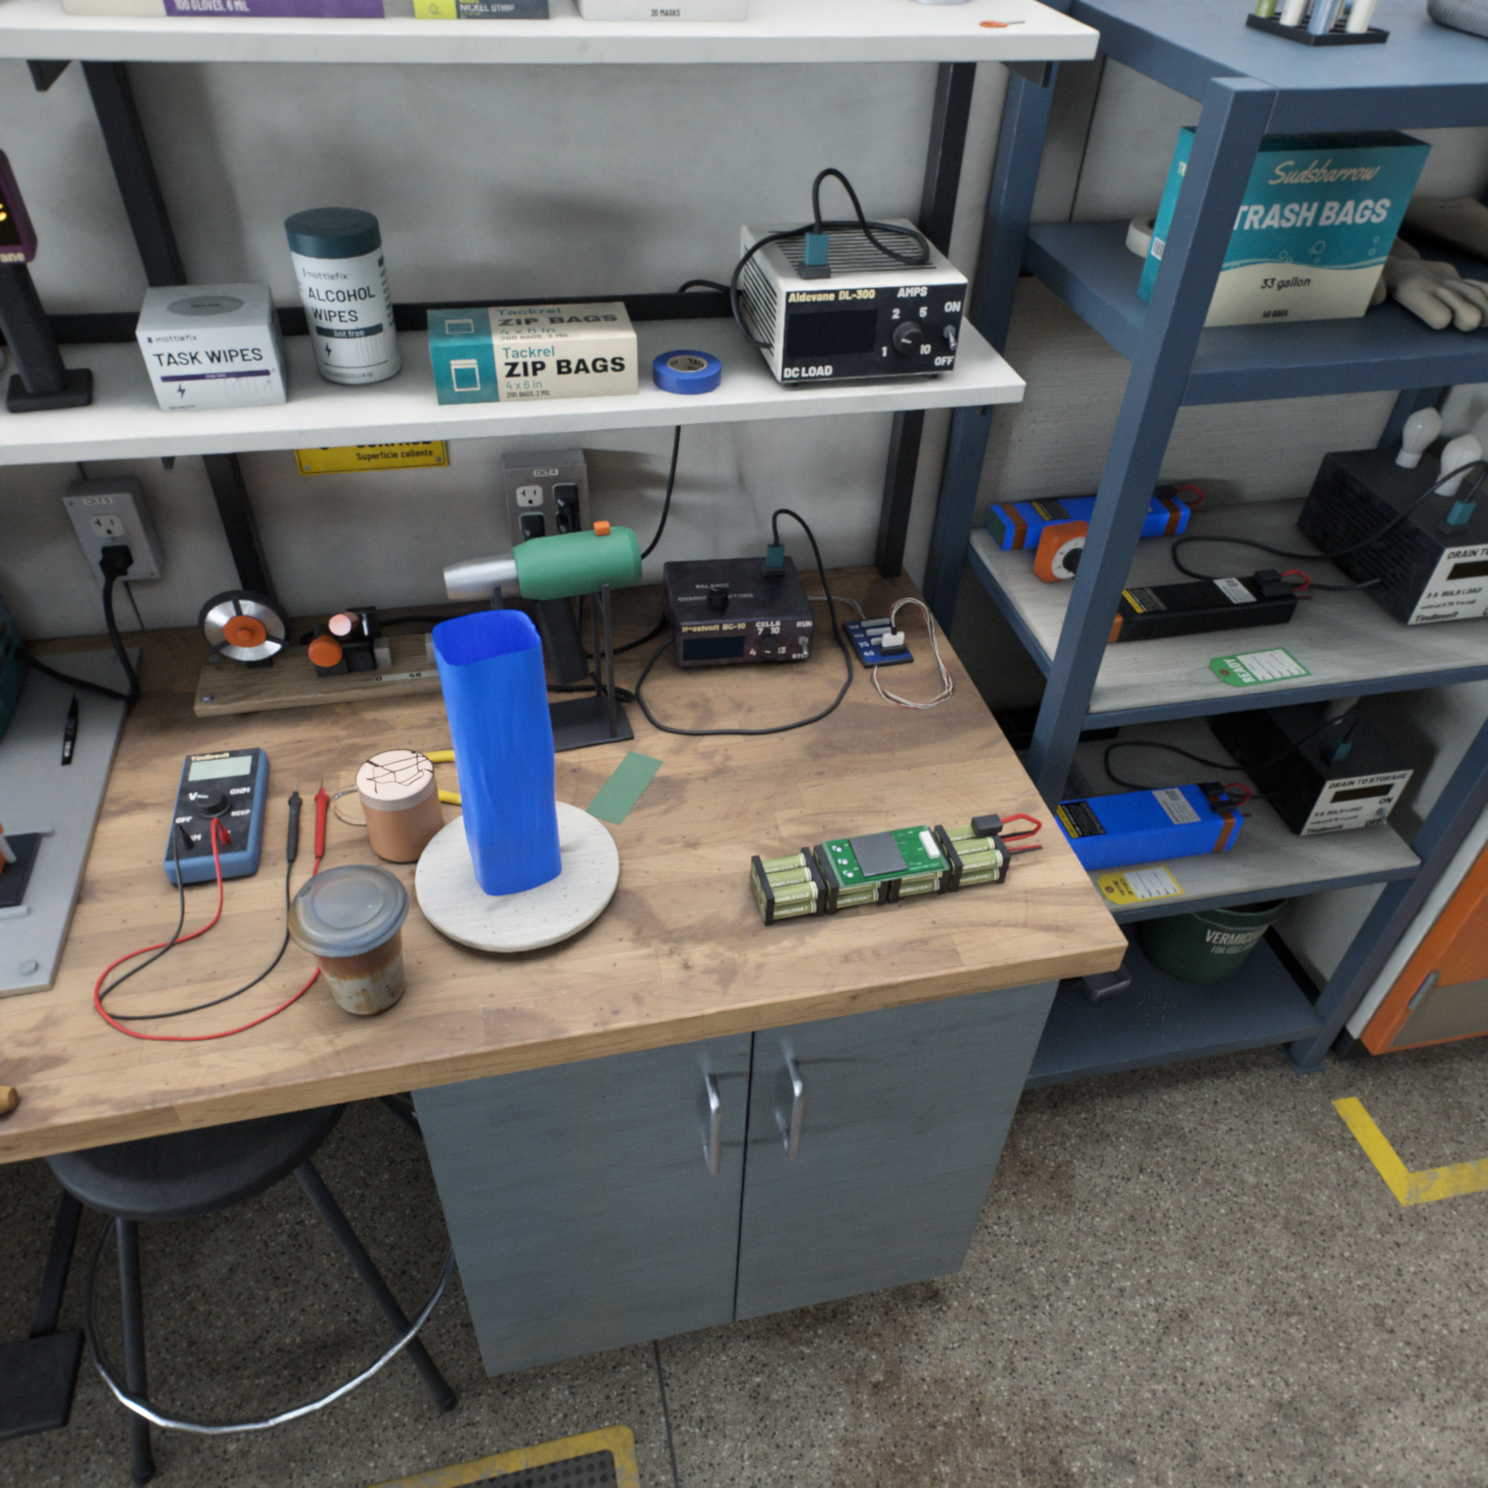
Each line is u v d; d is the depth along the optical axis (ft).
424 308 4.306
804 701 4.885
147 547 4.693
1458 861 5.990
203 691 4.695
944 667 5.074
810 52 3.363
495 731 3.443
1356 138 3.780
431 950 3.829
